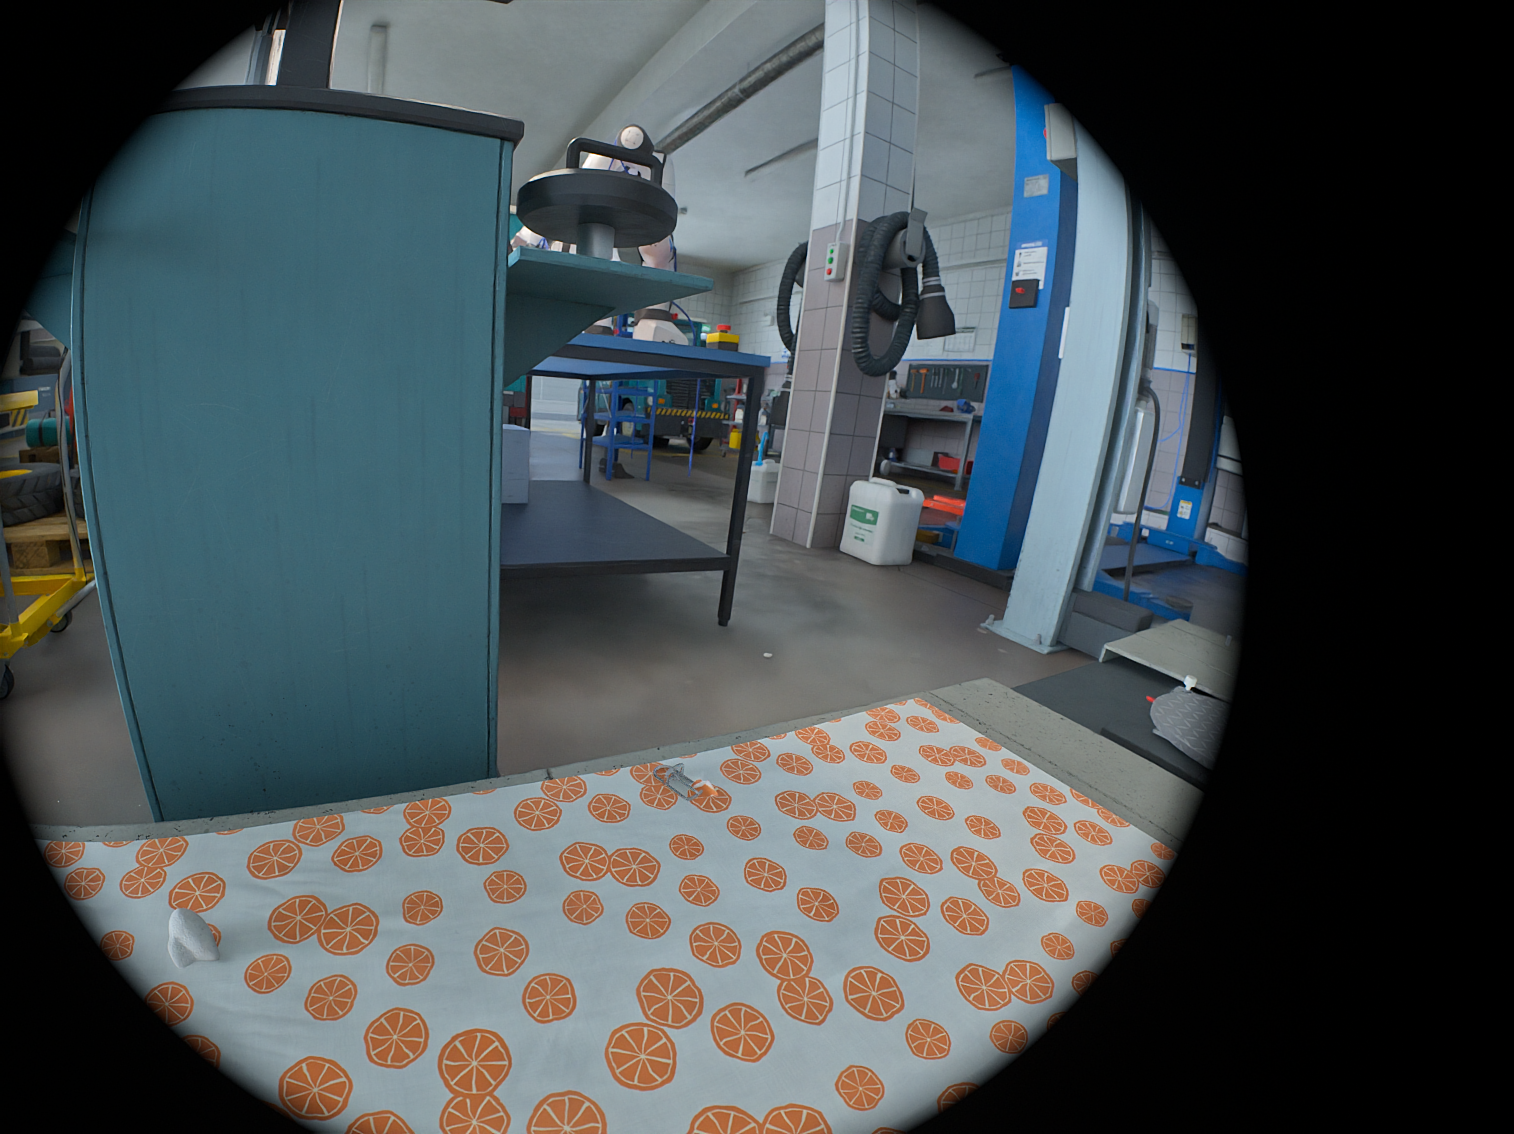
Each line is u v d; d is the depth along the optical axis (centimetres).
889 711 89.8
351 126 55.9
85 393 53.2
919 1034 38.4
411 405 67.3
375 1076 33.6
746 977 44.2
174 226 52.1
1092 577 168.8
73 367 51.8
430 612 75.6
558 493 251.4
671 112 437.9
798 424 286.3
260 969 40.1
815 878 55.3
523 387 301.9
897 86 228.8
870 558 260.5
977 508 246.0
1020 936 47.1
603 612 175.9
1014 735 83.8
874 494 257.5
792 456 291.7
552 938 47.0
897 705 91.9
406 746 79.7
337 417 64.5
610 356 135.5
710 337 156.1
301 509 65.7
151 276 52.6
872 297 236.1
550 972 43.7
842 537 280.5
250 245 55.8
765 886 54.1
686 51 357.5
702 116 416.5
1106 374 146.7
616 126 474.5
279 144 53.7
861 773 73.2
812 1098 34.0
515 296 86.3
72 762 83.7
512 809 62.7
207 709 67.5
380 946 44.2
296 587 68.0
